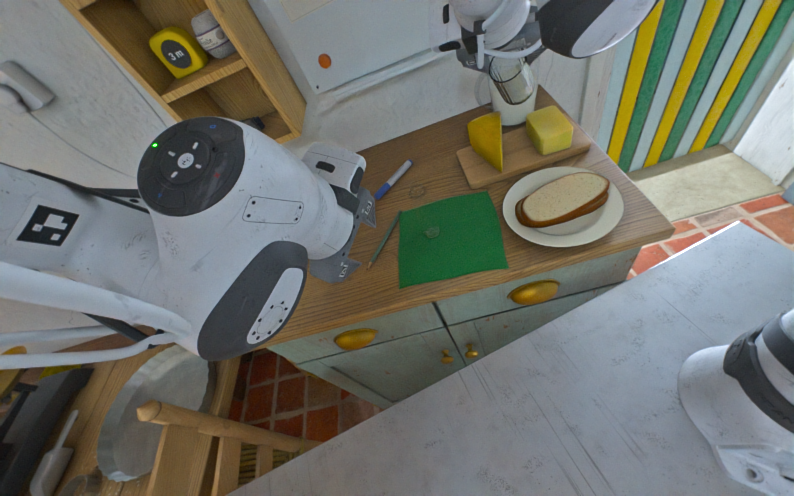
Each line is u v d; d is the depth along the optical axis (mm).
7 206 170
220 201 176
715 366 346
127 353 204
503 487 395
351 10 623
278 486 481
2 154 775
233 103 734
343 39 659
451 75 759
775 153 1284
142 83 550
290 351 679
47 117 722
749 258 458
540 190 537
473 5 315
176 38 552
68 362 177
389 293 560
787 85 1175
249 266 213
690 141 1414
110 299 86
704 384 357
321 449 492
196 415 549
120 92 701
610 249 486
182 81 584
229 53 581
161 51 564
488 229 572
